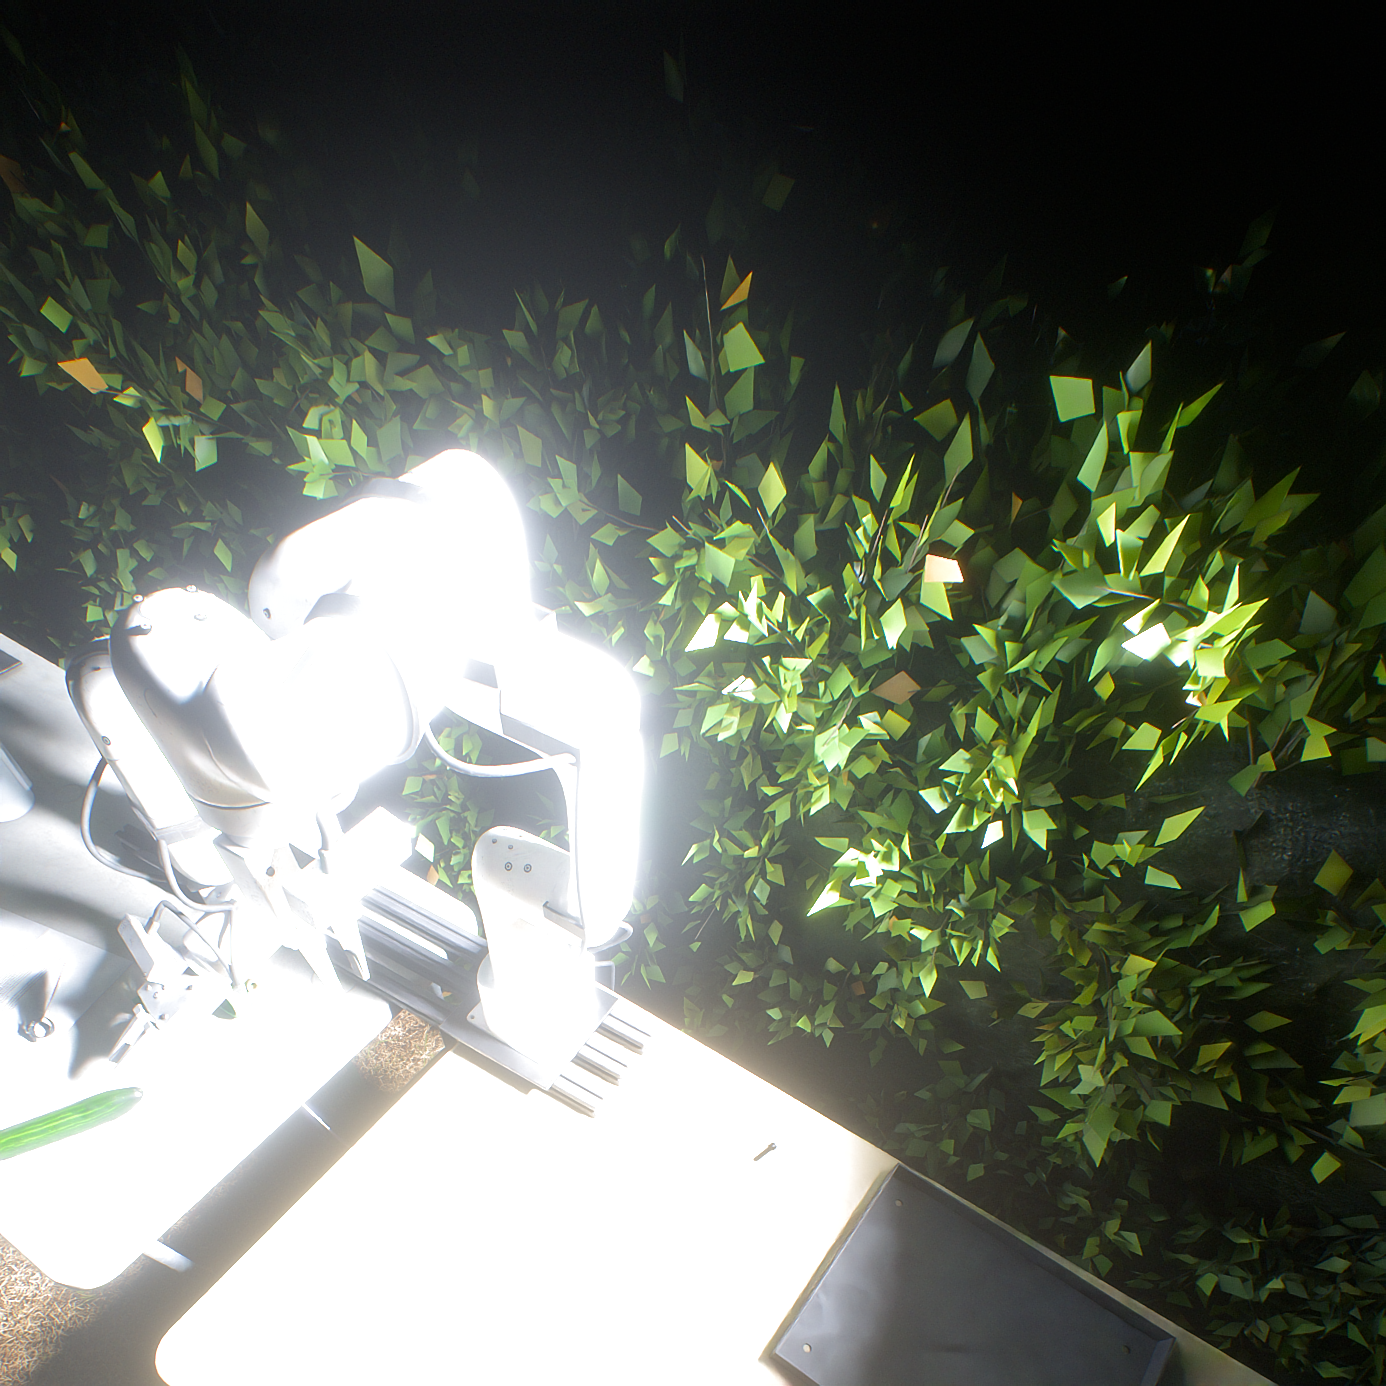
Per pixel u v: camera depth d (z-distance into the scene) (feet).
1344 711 1.889
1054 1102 3.321
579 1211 2.853
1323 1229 2.766
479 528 1.445
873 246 2.682
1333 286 9.443
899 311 2.861
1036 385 2.262
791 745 2.776
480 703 1.746
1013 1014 2.869
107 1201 2.809
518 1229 2.812
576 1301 2.693
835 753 2.216
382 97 3.653
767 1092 3.128
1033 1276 2.784
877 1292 2.736
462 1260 2.749
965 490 2.188
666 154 2.715
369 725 1.265
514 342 2.253
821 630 2.113
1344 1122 2.433
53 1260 2.699
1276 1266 3.087
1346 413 2.152
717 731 2.506
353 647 1.184
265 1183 5.483
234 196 3.372
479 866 2.330
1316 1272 2.883
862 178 3.001
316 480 2.410
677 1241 2.811
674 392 2.491
